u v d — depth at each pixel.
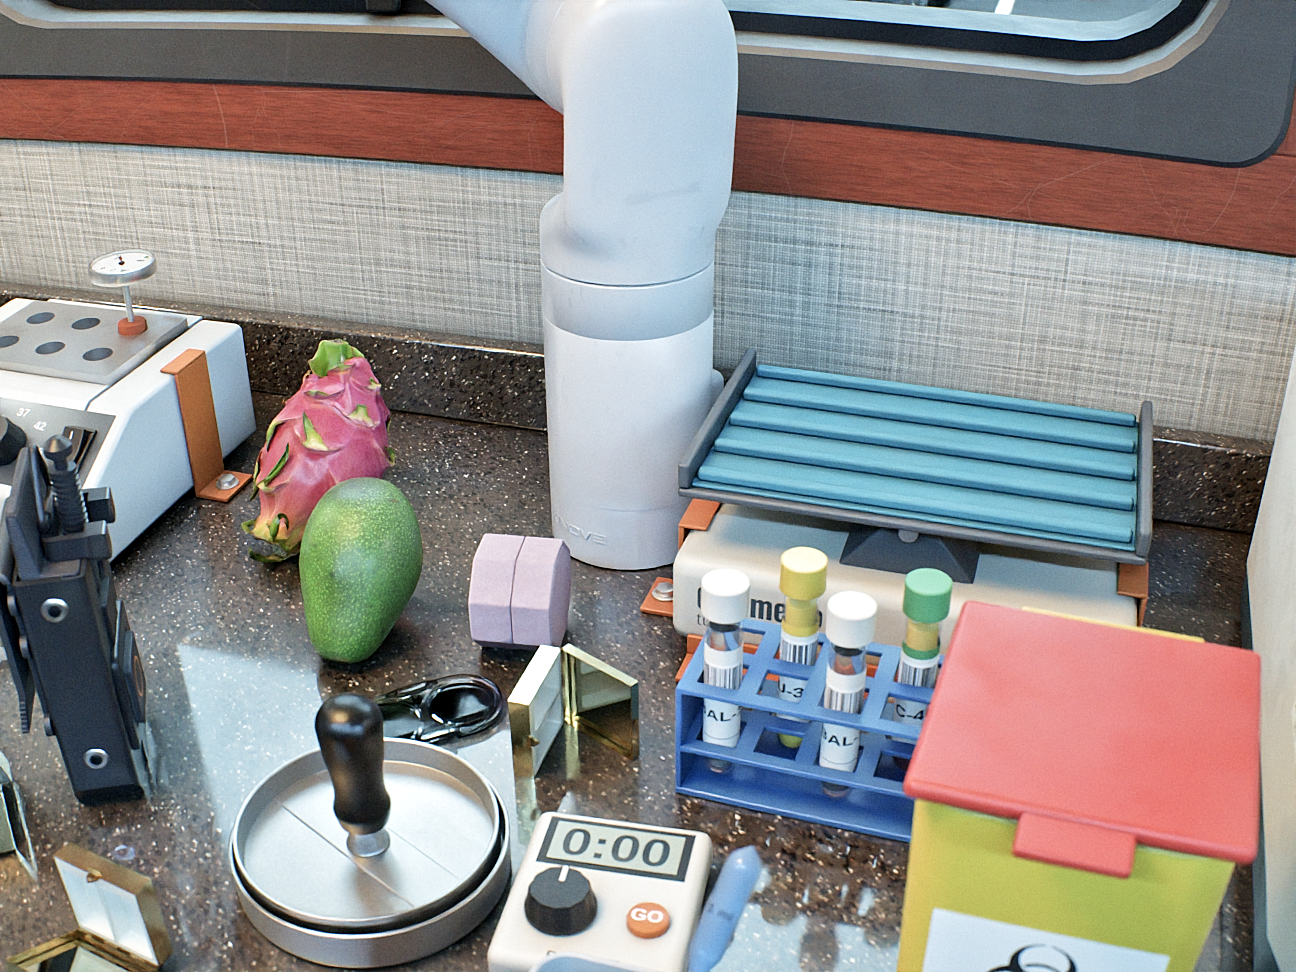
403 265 0.950
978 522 0.672
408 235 0.937
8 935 0.568
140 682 0.653
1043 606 0.681
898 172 0.815
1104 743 0.402
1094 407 0.853
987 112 0.779
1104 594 0.689
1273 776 0.570
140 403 0.817
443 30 0.853
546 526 0.857
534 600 0.716
